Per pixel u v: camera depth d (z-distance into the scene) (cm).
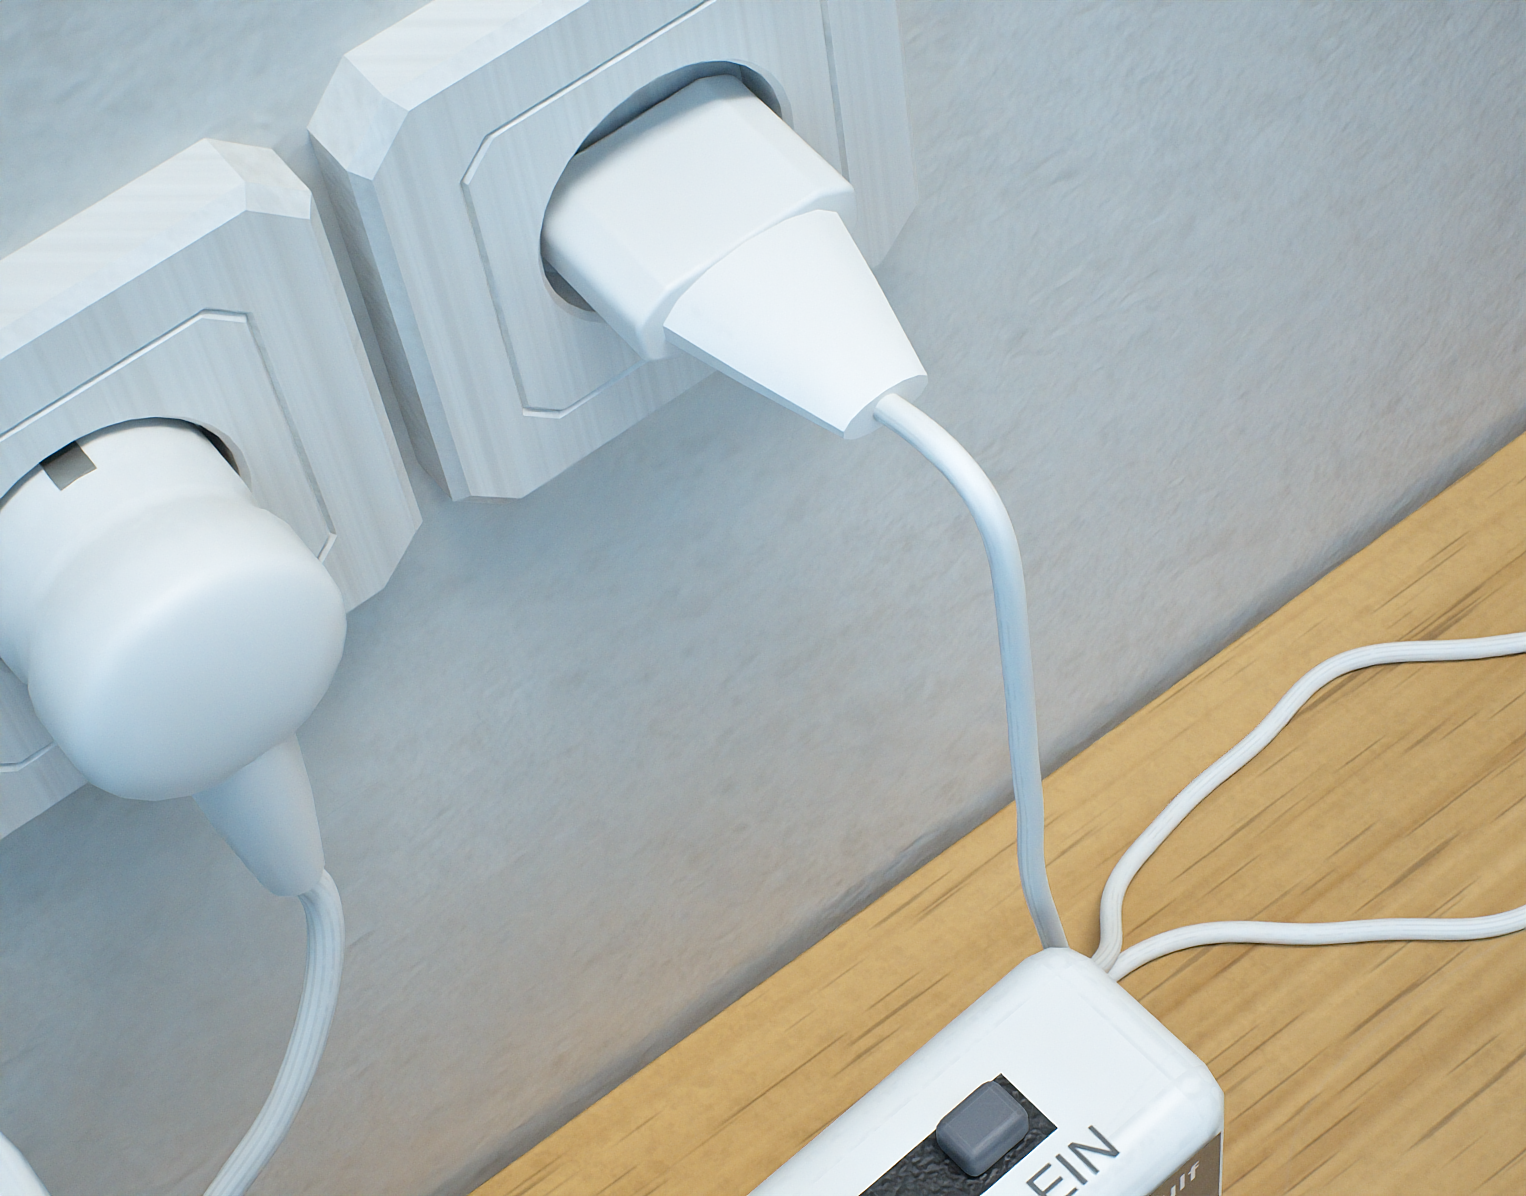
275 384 38.9
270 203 36.8
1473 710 61.4
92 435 37.6
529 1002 55.5
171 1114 50.6
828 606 52.9
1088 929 59.6
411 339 40.0
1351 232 55.6
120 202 36.5
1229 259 53.6
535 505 45.8
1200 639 62.8
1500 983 58.2
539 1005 55.8
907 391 39.0
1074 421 54.0
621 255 39.8
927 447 38.1
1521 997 58.1
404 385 41.4
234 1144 52.5
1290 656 62.5
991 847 60.8
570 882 53.6
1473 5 53.1
